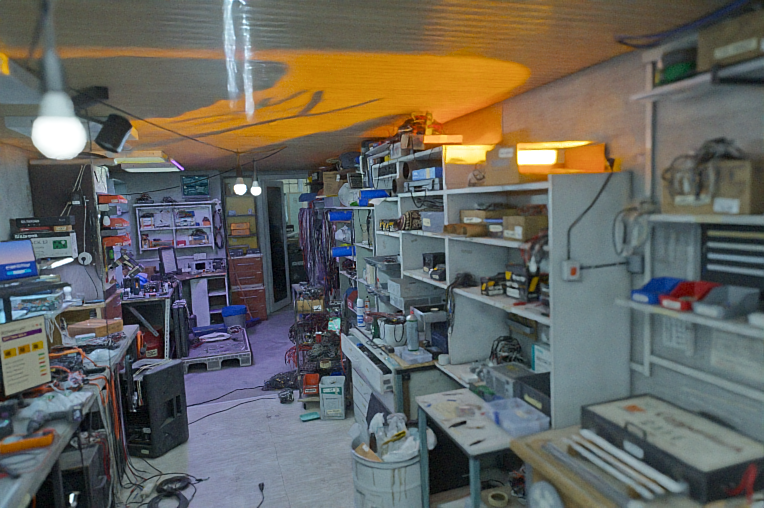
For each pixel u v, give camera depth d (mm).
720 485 1448
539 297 2475
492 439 2111
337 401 4227
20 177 4169
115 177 7190
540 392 2248
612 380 2208
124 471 3380
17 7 1386
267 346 6551
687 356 1962
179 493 3167
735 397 1788
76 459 2663
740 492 1475
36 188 4379
